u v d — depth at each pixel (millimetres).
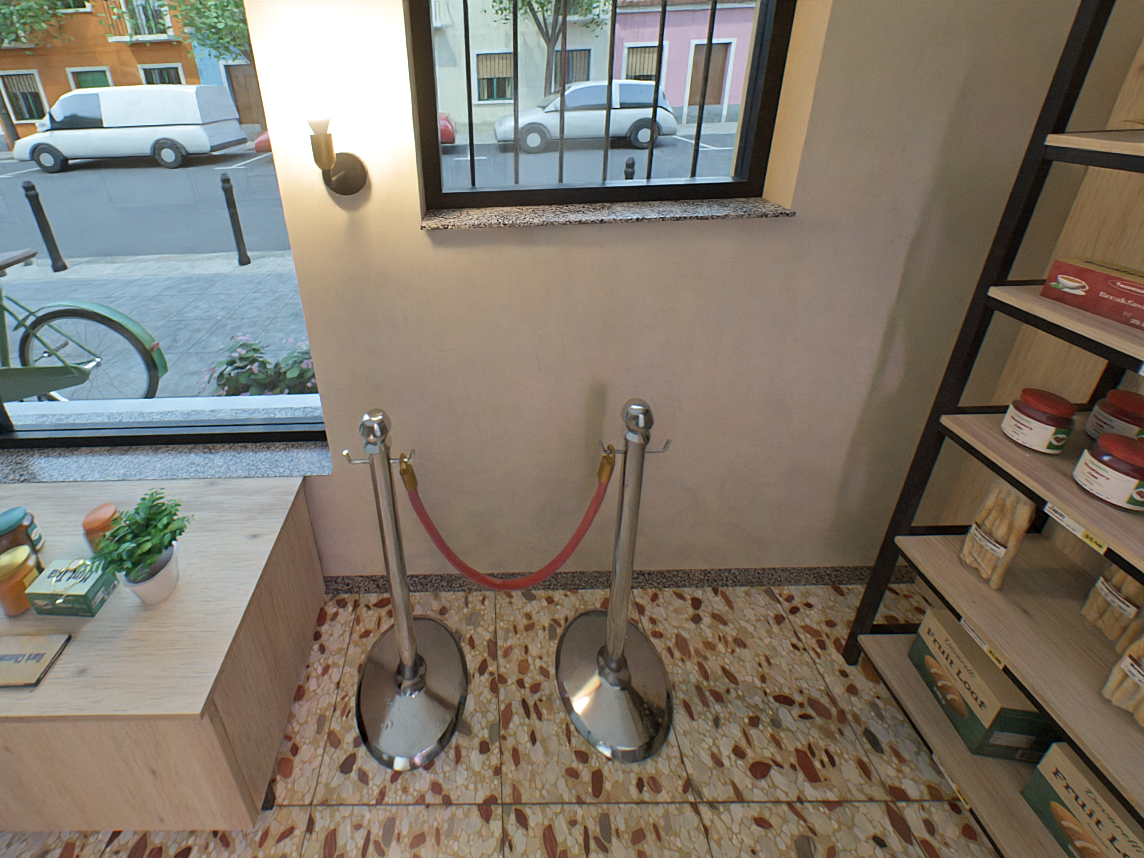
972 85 879
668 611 1310
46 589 889
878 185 947
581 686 1131
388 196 965
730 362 1097
